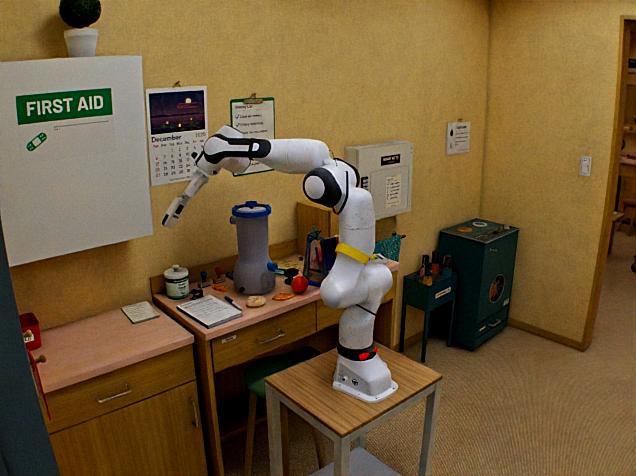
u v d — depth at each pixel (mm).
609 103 2709
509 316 3510
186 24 1838
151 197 1903
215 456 1850
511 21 3063
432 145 3011
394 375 1696
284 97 2220
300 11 2173
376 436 2426
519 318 3450
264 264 1959
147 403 1642
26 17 1451
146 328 1743
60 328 1719
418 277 3115
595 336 3298
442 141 3072
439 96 2964
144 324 1771
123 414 1587
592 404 2567
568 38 2807
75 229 1530
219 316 1767
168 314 1896
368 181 2549
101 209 1576
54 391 1411
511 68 3141
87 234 1560
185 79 1890
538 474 2100
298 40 2202
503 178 3355
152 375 1636
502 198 3390
